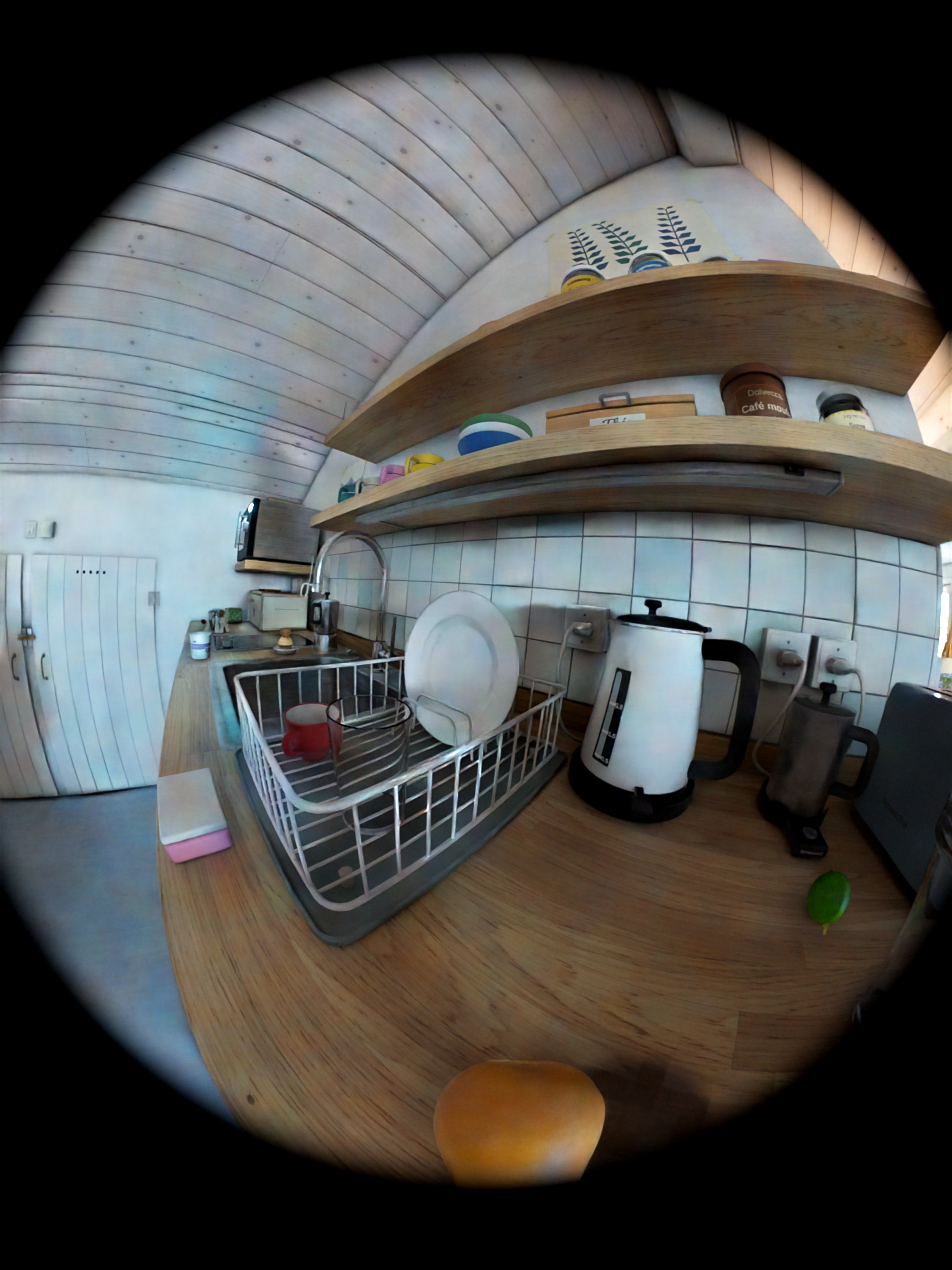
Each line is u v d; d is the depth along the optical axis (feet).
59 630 1.521
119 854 1.313
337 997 0.244
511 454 1.175
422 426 2.336
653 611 1.074
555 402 1.764
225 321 1.571
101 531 2.052
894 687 0.416
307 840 0.629
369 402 2.012
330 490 4.036
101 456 1.647
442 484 1.488
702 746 1.208
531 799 1.007
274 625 3.792
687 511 1.293
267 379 2.565
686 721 0.856
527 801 0.971
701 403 1.168
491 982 0.332
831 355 0.454
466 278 2.272
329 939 0.354
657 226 0.928
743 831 0.663
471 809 0.912
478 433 1.441
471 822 0.772
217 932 0.262
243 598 4.366
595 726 1.077
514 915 0.509
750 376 0.652
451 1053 0.176
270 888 0.440
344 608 3.519
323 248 1.396
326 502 4.109
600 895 0.552
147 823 2.075
